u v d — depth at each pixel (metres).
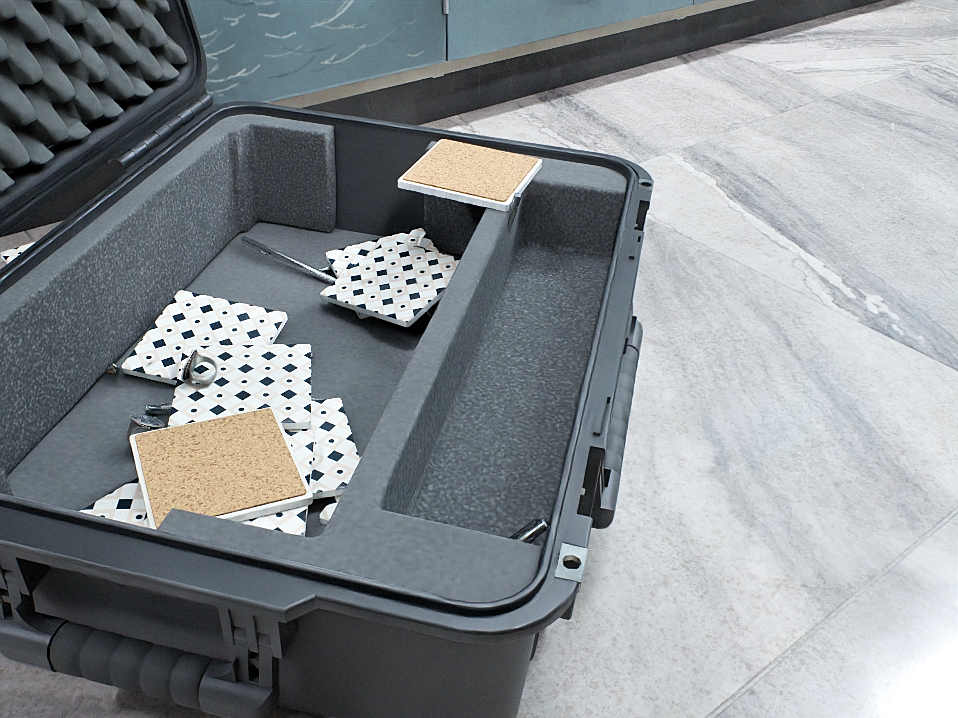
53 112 0.696
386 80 1.186
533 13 1.261
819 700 0.544
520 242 0.833
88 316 0.677
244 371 0.691
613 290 0.649
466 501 0.568
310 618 0.447
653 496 0.686
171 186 0.760
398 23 1.134
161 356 0.717
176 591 0.419
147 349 0.722
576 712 0.536
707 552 0.640
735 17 1.633
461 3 1.178
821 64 1.554
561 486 0.478
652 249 1.006
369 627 0.440
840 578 0.622
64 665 0.470
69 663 0.468
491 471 0.591
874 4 1.887
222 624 0.437
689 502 0.681
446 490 0.575
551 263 0.811
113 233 0.689
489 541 0.455
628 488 0.693
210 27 0.988
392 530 0.457
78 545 0.431
